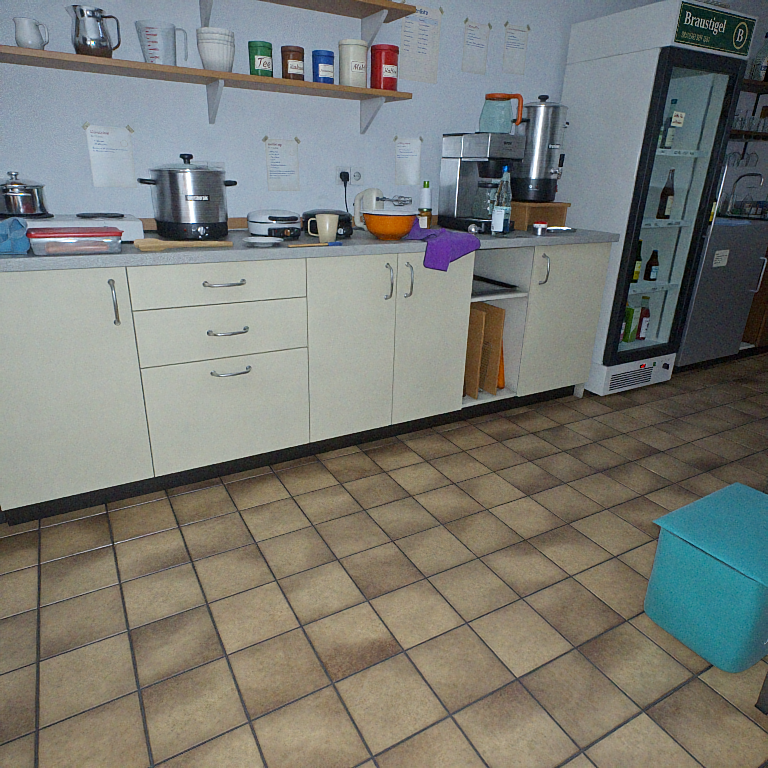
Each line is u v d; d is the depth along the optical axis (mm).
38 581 1657
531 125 2680
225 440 2106
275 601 1603
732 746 1247
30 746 1199
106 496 2022
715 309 3356
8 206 1770
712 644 1415
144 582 1661
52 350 1720
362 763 1182
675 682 1394
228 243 1921
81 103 2031
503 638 1503
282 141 2417
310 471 2286
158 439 1976
